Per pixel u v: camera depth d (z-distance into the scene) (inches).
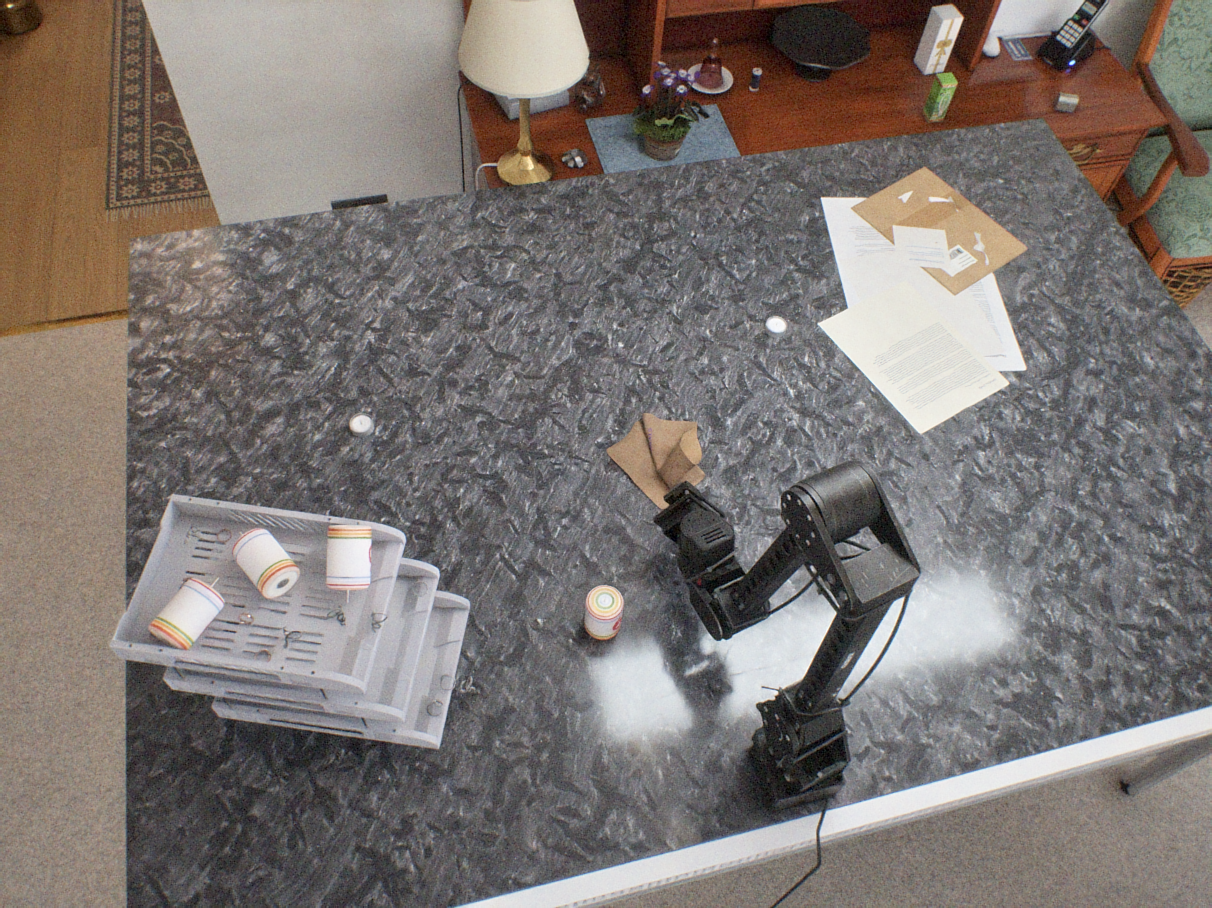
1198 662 59.74
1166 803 89.35
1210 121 113.53
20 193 122.71
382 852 51.36
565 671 57.28
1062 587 62.03
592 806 53.24
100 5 144.26
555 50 72.87
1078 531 64.33
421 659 57.09
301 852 51.12
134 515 61.12
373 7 87.76
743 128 91.07
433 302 71.79
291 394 66.71
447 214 76.69
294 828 51.74
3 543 96.86
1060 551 63.44
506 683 56.69
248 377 67.28
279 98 92.78
